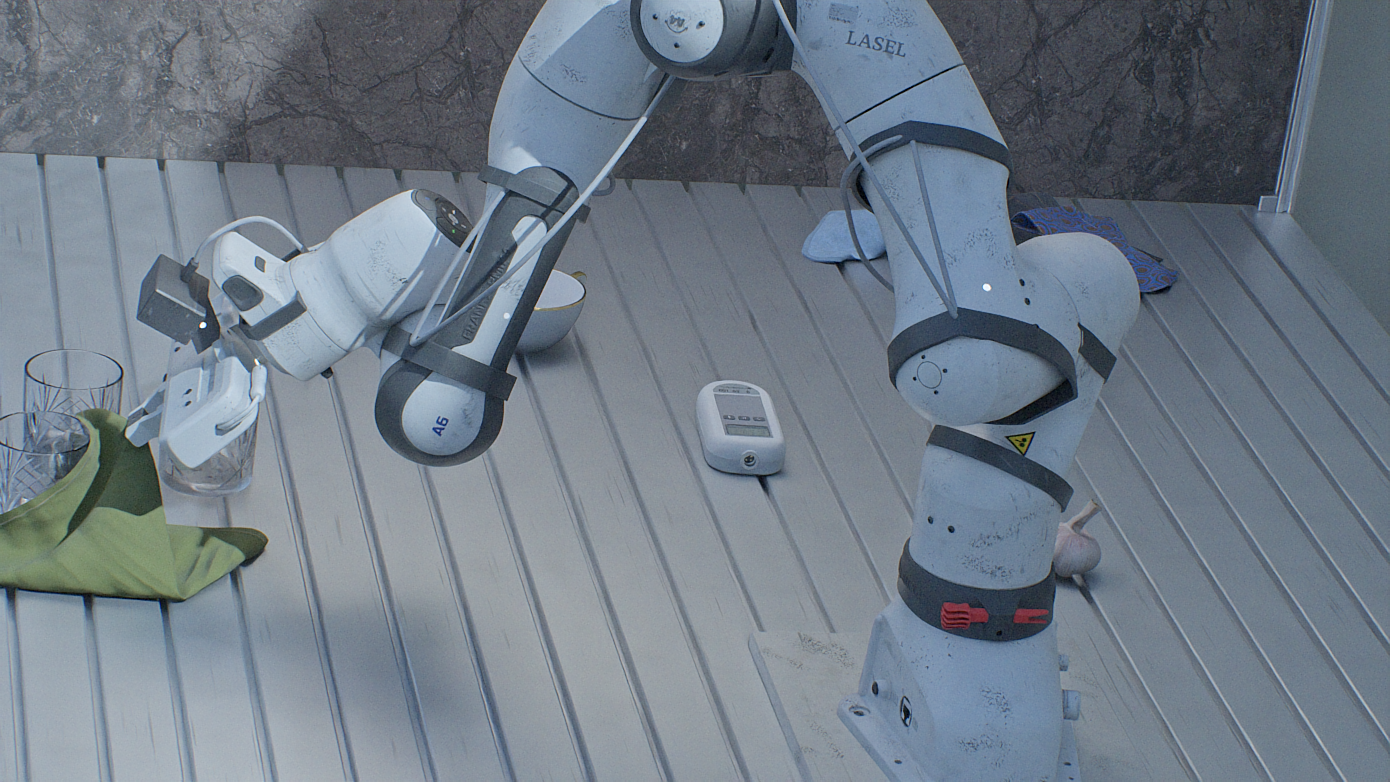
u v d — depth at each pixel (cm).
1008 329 295.5
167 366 365.2
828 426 370.2
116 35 404.4
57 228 391.2
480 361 314.9
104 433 331.0
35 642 315.6
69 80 405.5
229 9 405.5
